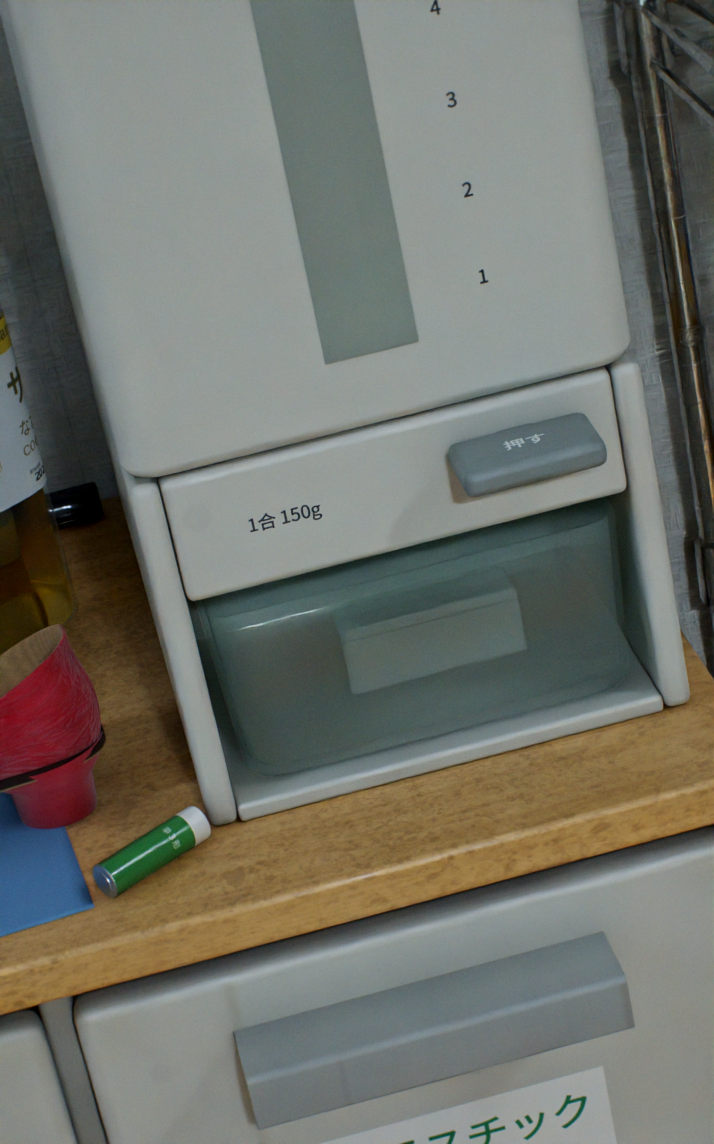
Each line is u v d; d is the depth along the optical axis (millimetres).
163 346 1043
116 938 1075
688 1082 1160
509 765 1133
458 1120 1145
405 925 1106
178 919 1078
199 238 1029
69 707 1127
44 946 1079
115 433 1063
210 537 1078
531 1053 1097
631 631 1179
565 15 1022
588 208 1053
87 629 1309
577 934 1120
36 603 1292
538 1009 1089
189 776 1172
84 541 1395
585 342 1074
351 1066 1083
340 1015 1103
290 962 1101
